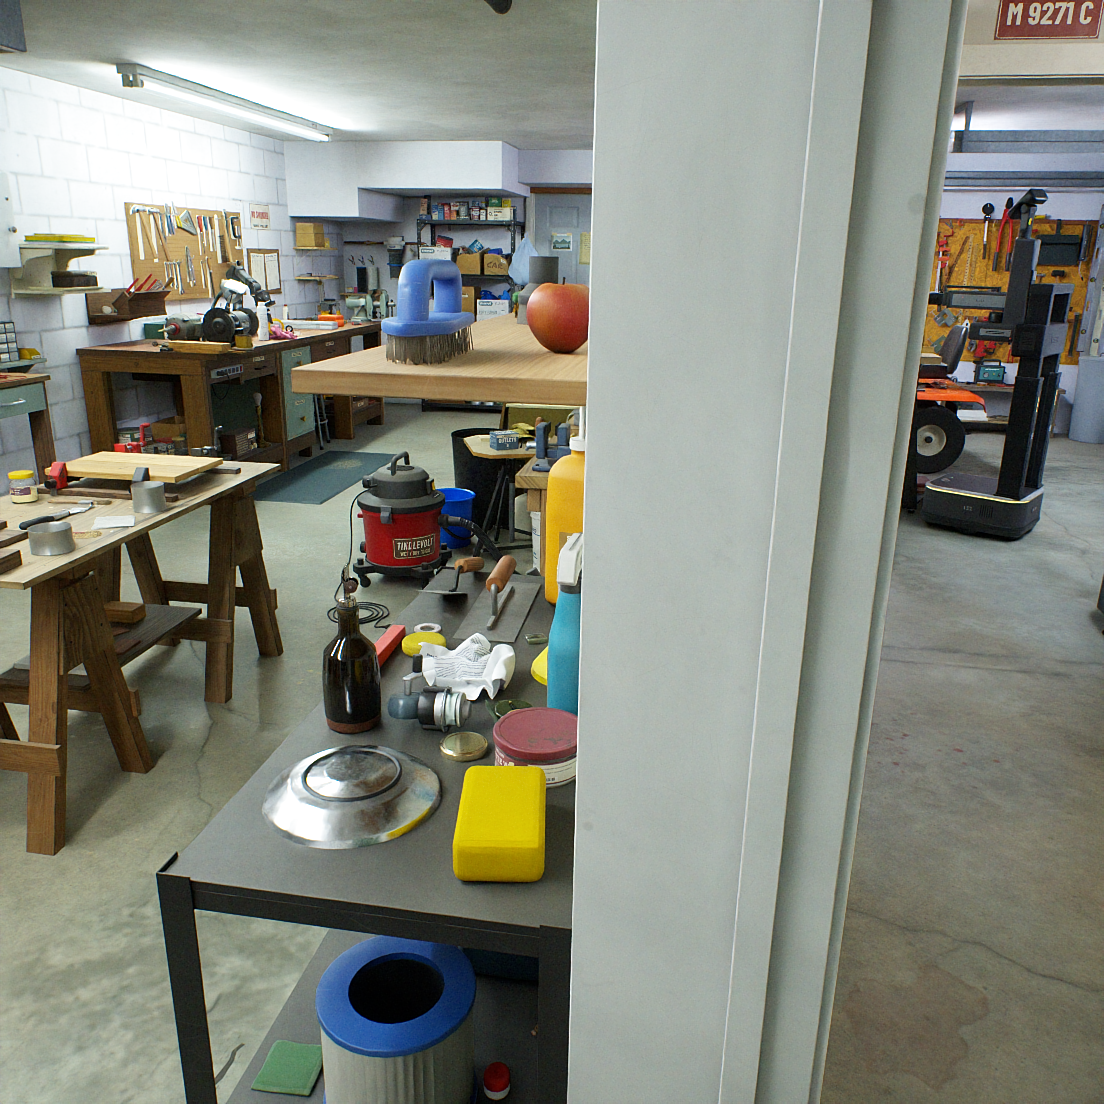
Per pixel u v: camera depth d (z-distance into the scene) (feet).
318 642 11.995
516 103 18.381
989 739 9.867
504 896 2.934
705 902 2.366
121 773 8.925
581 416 5.114
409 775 3.440
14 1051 5.826
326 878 3.003
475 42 13.142
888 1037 6.054
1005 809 8.607
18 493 9.004
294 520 17.394
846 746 2.172
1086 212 26.025
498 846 2.940
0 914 7.016
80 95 17.505
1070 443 26.307
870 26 1.734
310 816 3.215
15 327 16.299
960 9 1.718
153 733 9.671
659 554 2.111
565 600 3.794
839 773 2.195
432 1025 3.275
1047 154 24.807
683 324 1.952
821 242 1.823
